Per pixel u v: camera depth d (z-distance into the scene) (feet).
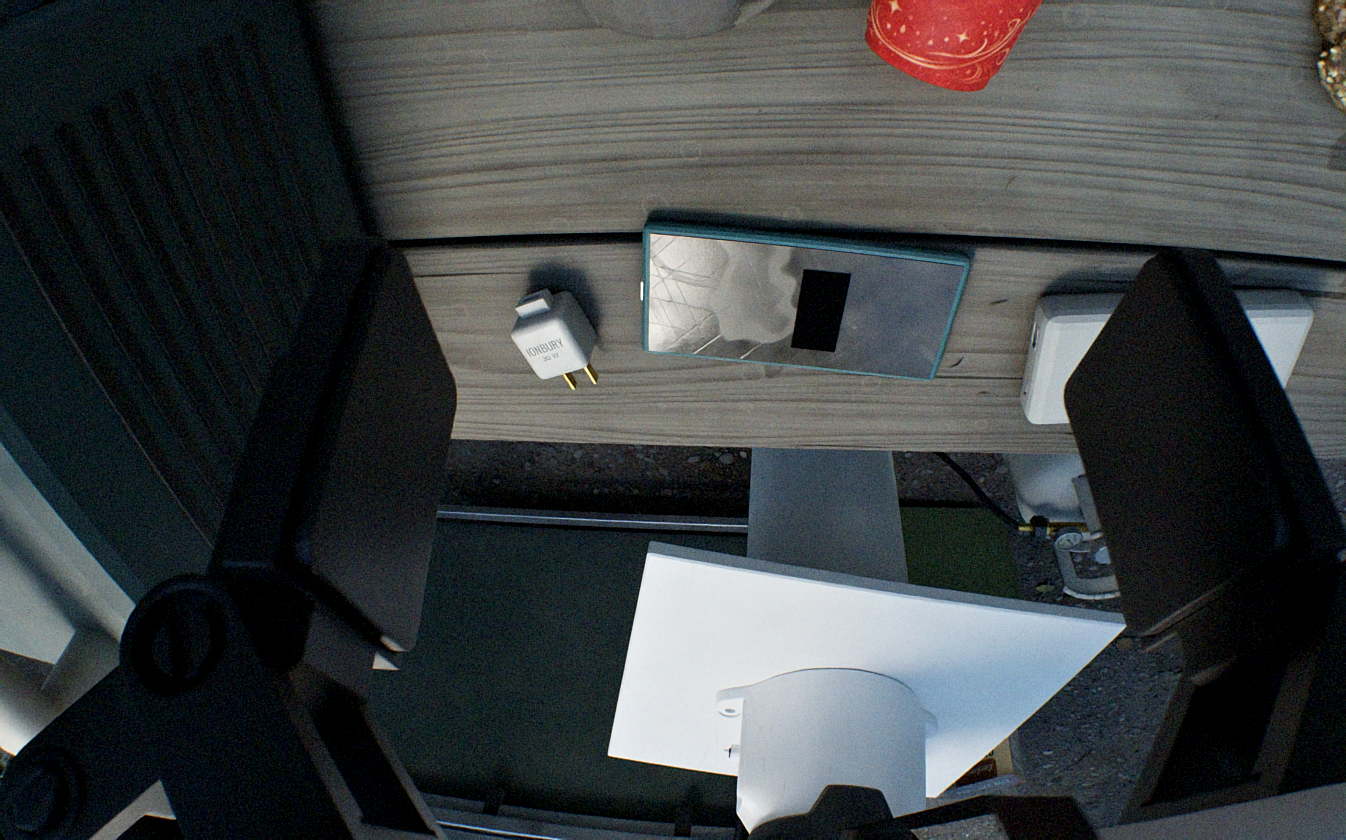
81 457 0.594
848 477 2.197
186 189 0.716
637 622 1.688
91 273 0.593
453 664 4.263
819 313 1.149
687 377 1.311
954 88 0.779
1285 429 0.205
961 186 1.016
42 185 0.526
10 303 0.508
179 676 0.176
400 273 0.258
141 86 0.631
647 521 4.884
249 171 0.815
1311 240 0.975
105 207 0.602
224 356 0.799
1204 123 0.893
